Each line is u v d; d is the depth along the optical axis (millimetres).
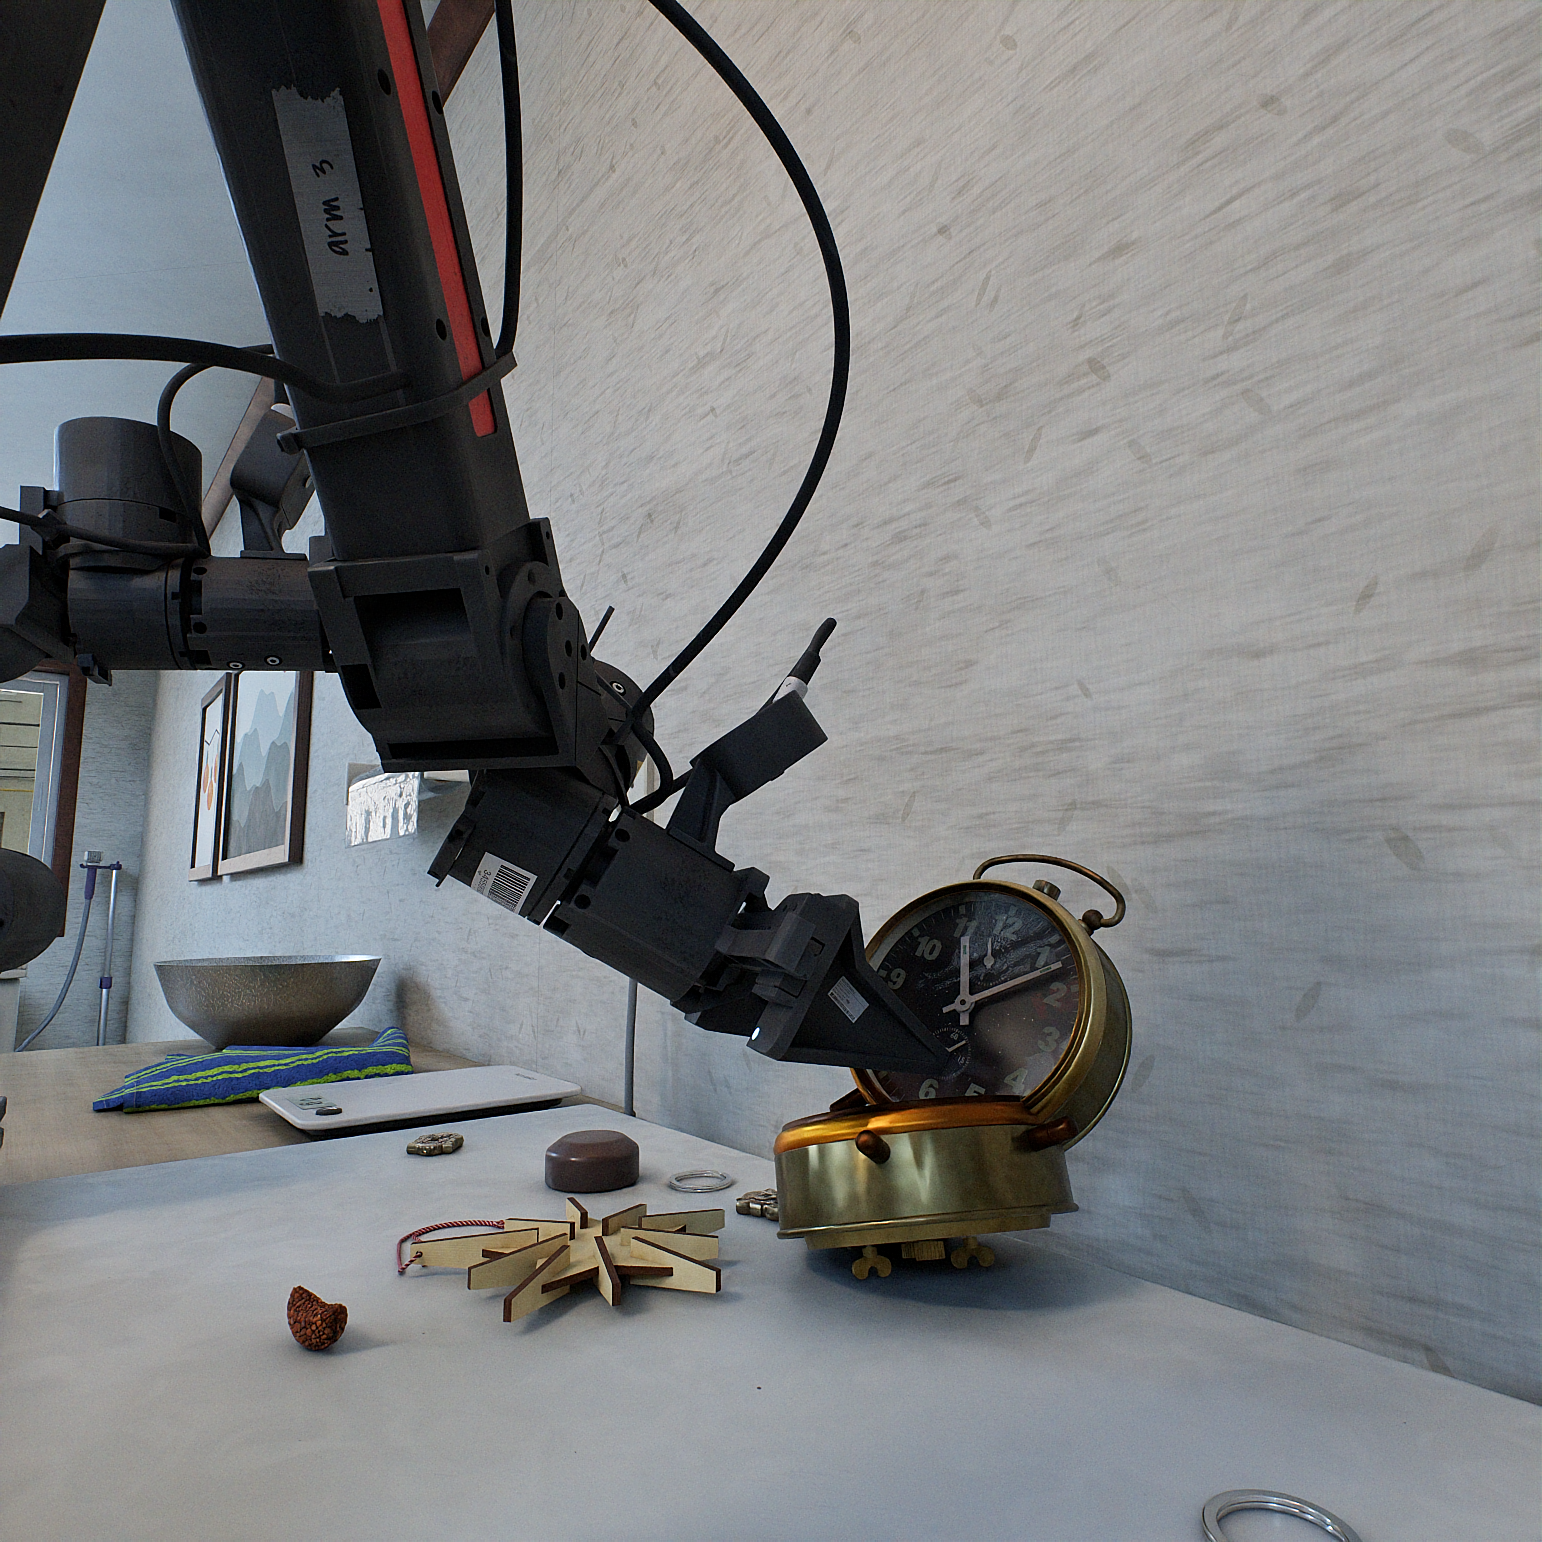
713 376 827
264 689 2217
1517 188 376
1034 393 554
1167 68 502
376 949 1448
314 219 268
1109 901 491
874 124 685
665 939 365
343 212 266
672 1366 300
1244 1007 434
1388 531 403
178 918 3135
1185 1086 452
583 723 349
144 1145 702
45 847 4108
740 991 392
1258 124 461
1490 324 380
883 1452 251
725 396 810
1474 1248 360
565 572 1030
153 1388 289
